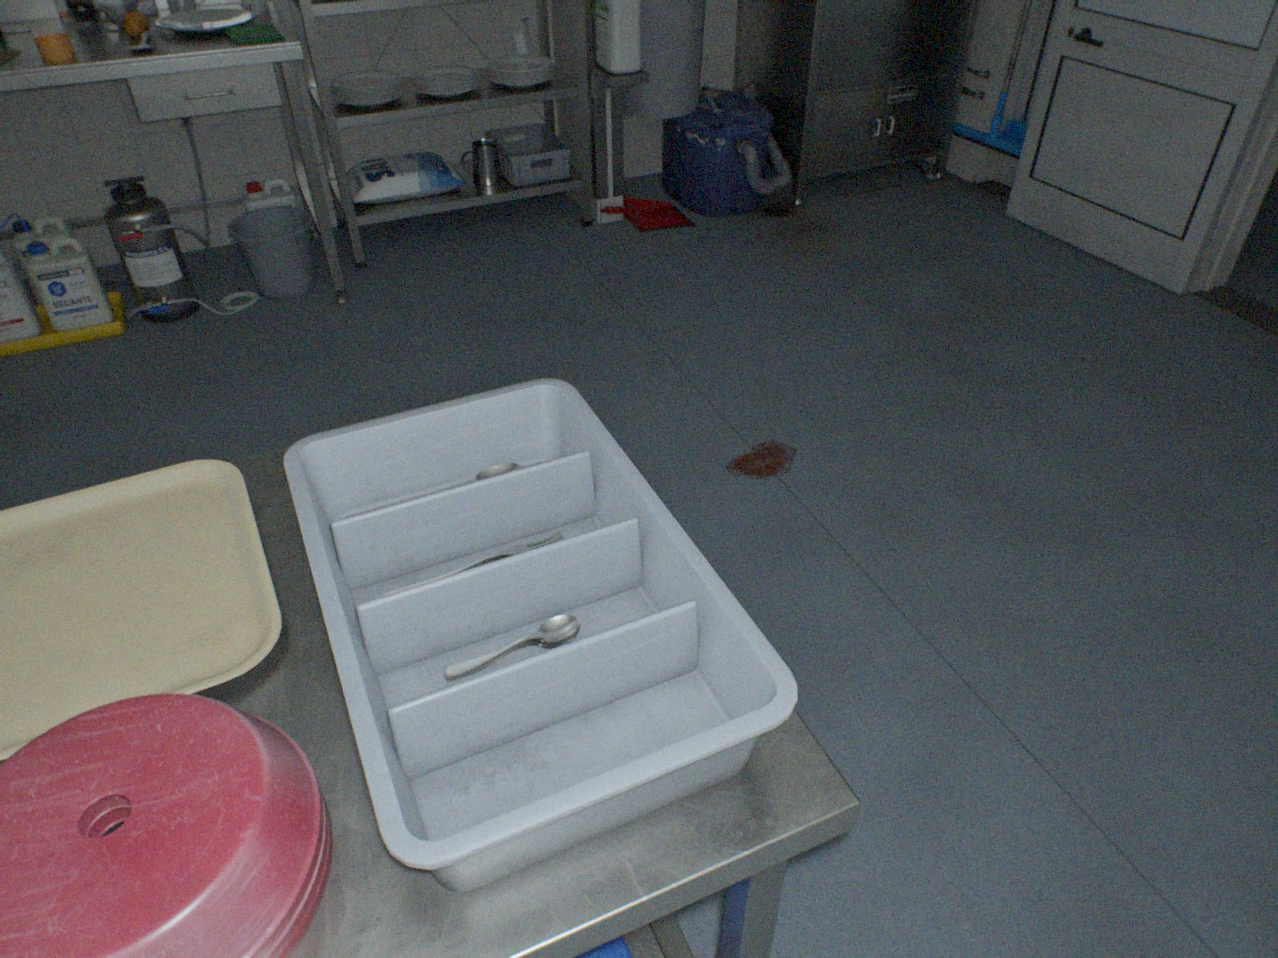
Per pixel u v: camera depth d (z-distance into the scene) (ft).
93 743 2.193
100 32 9.408
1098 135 11.121
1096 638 6.625
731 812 2.389
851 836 5.417
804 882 5.197
